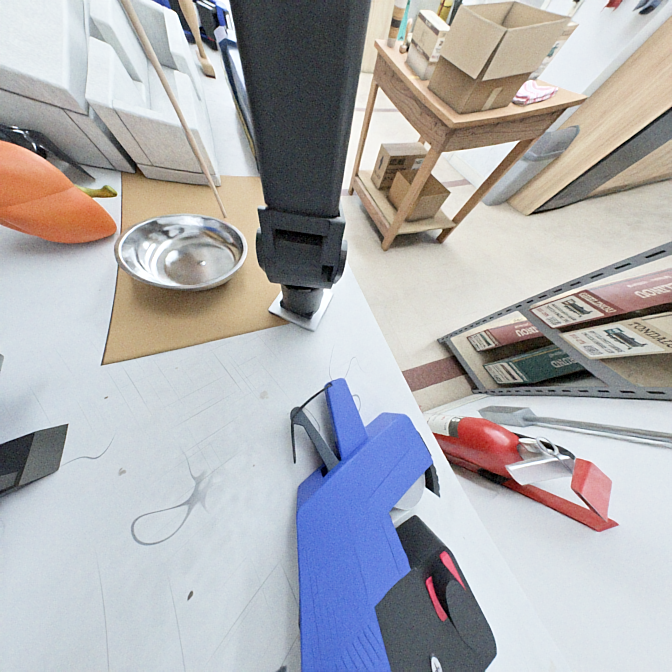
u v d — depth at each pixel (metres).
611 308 0.695
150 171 0.338
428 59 1.197
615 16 1.864
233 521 0.158
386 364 0.240
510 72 1.020
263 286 0.273
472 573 0.167
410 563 0.138
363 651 0.116
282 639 0.142
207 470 0.169
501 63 0.981
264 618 0.143
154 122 0.300
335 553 0.127
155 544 0.151
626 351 0.695
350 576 0.124
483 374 1.149
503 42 0.937
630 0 1.829
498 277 1.766
